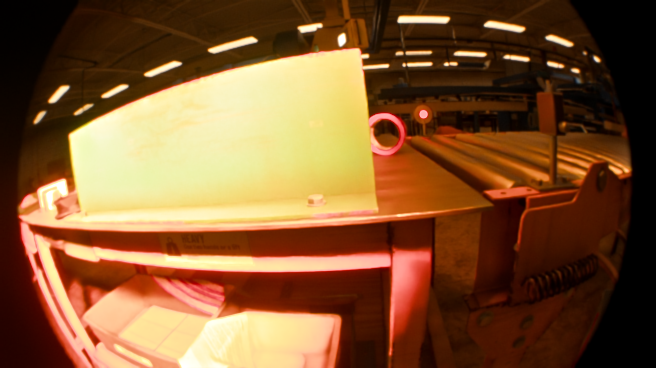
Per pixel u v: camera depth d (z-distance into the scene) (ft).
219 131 1.057
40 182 21.823
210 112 1.044
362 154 1.009
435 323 3.056
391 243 1.096
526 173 1.164
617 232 3.083
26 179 21.106
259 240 1.177
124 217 1.069
